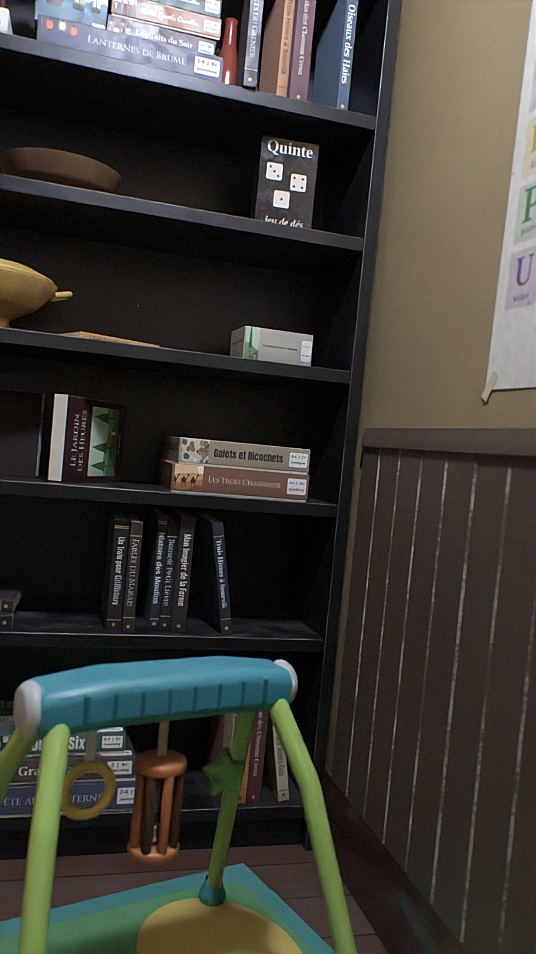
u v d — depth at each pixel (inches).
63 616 67.79
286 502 66.38
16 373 71.11
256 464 66.62
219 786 47.62
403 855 55.21
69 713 40.65
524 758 42.71
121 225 65.78
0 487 60.23
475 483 49.96
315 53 76.49
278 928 56.74
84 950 52.47
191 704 44.33
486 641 47.17
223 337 75.90
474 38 55.60
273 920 57.62
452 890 48.78
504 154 50.42
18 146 69.94
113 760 64.55
